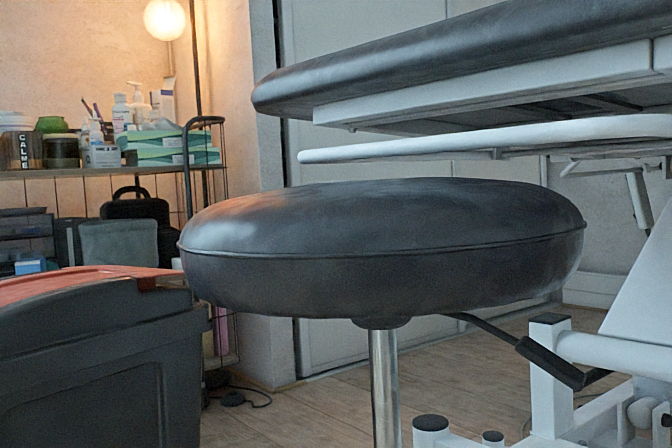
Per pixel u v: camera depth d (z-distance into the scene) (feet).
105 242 5.111
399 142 1.884
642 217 5.179
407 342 7.106
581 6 1.436
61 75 6.441
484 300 1.393
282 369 5.980
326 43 6.305
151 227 5.313
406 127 2.722
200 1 6.435
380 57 1.961
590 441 3.383
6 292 2.739
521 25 1.559
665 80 1.584
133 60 6.894
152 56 7.024
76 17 6.515
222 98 6.235
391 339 1.915
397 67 1.904
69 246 5.543
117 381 2.749
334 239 1.341
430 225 1.343
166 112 6.173
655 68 1.465
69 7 6.470
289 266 1.368
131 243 5.166
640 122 1.378
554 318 3.180
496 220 1.385
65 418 2.559
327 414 5.307
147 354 2.810
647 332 2.895
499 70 1.787
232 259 1.452
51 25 6.369
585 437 3.366
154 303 2.865
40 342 2.436
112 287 2.690
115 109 5.784
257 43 5.713
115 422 2.752
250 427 5.124
